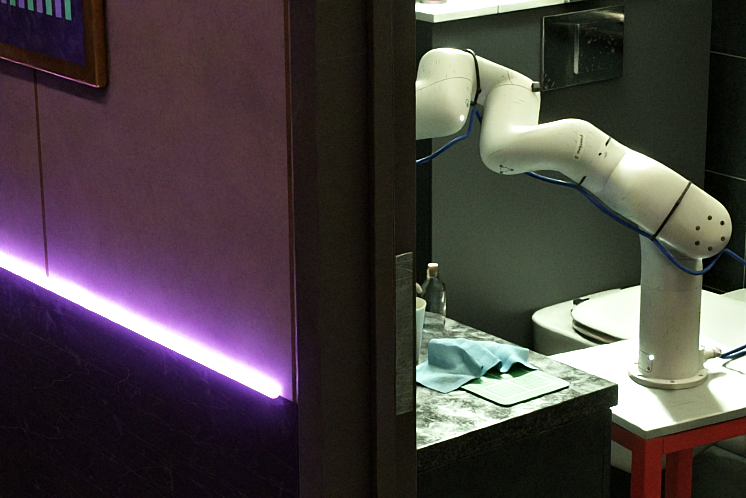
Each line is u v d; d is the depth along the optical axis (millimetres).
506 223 4107
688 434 2784
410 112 2142
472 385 2680
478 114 2820
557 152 2733
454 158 3967
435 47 3864
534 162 2736
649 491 2773
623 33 4186
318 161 2075
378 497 2231
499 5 3942
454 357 2730
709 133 4627
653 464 2763
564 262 4251
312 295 2130
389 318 2177
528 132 2722
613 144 2785
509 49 3996
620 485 4291
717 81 4574
